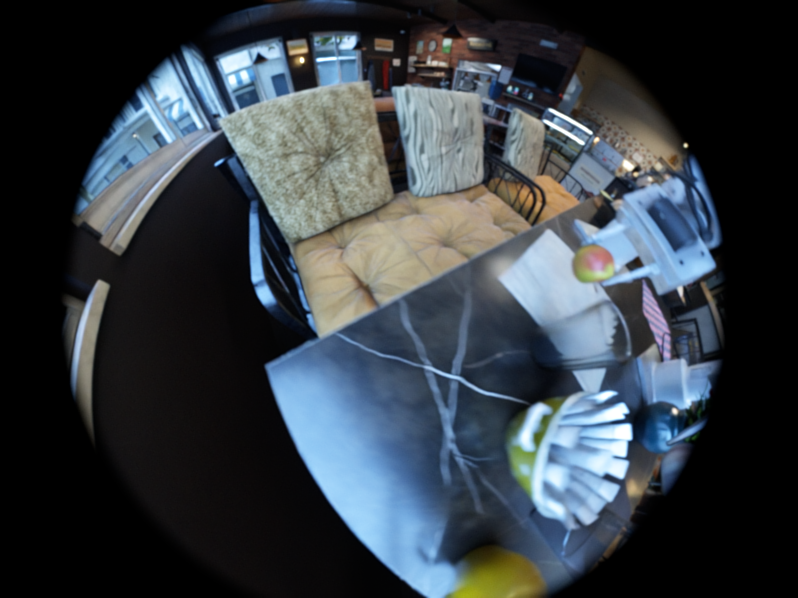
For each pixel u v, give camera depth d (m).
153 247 0.222
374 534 0.085
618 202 0.249
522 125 0.544
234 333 0.506
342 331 0.175
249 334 0.601
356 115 0.340
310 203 0.449
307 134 0.317
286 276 1.044
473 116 0.461
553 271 0.224
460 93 0.392
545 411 0.088
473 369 0.162
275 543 0.121
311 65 1.516
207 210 0.568
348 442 0.130
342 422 0.137
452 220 0.631
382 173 0.523
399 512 0.099
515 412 0.142
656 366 0.123
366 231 0.587
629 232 0.103
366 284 0.559
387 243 0.564
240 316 0.595
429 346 0.172
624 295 0.223
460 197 0.731
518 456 0.088
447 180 0.629
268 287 0.331
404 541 0.082
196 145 0.528
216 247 0.586
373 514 0.097
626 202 0.090
